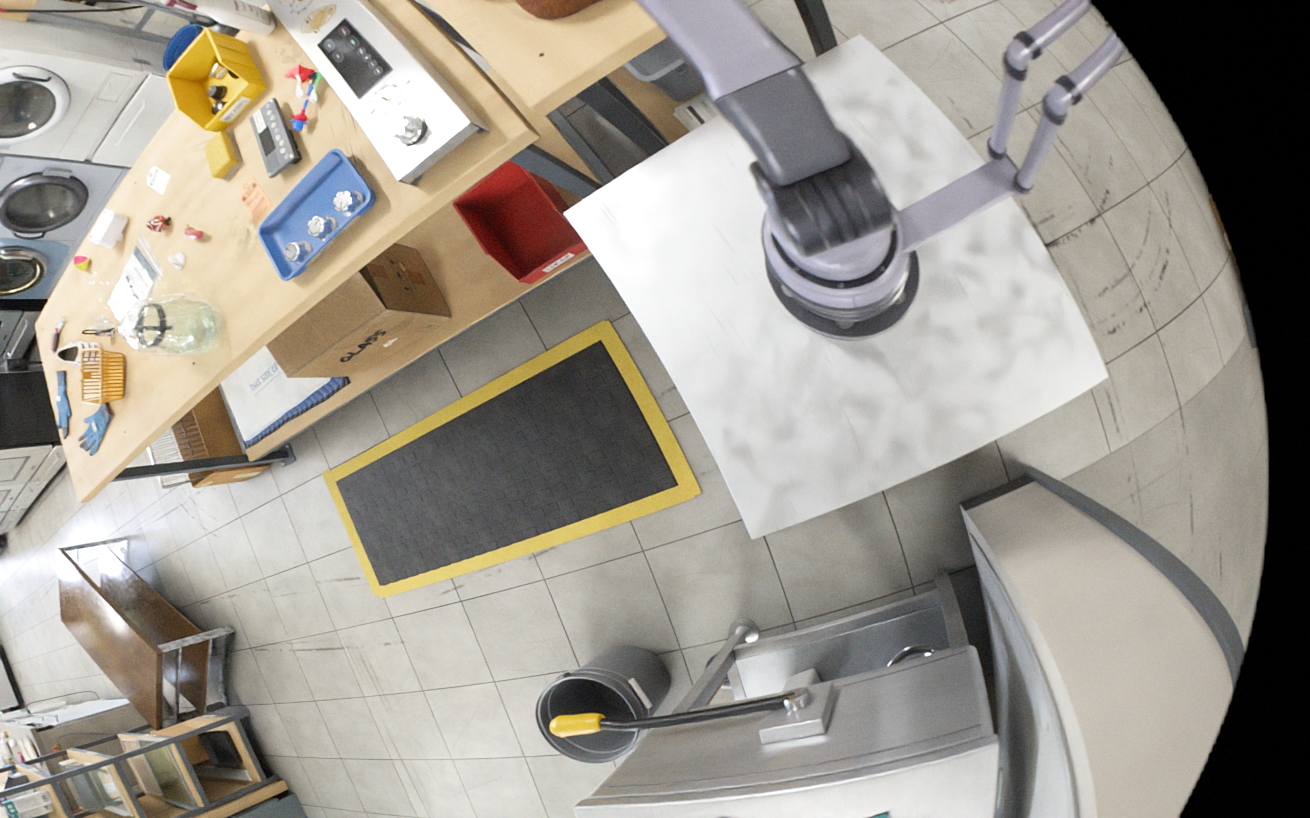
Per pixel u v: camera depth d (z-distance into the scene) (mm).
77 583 3330
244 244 1212
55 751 3215
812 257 402
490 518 1919
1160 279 359
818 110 266
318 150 1031
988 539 678
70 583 3420
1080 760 163
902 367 553
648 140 901
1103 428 630
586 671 1467
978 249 438
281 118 1046
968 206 333
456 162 841
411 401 2079
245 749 2972
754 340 691
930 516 1021
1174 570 169
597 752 1461
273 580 2753
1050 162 559
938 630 890
